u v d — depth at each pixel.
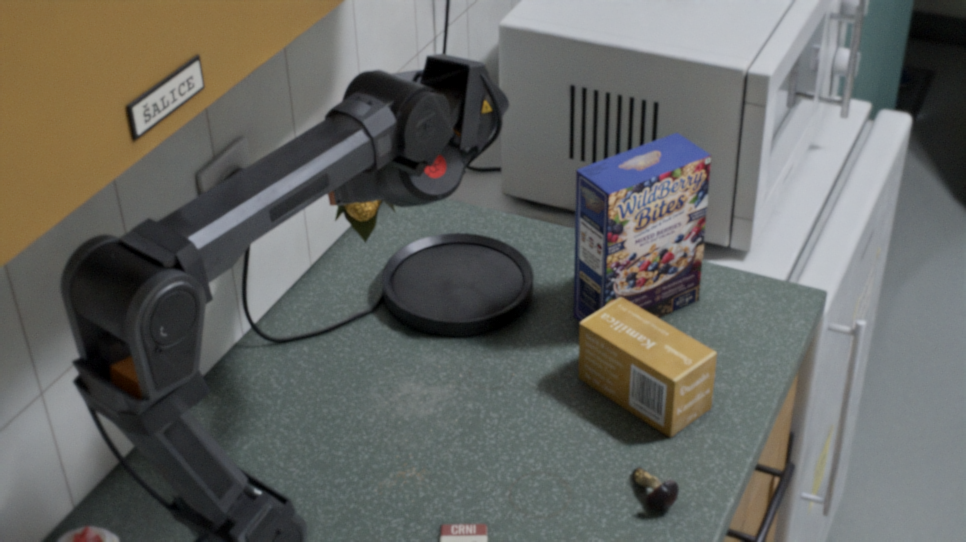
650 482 1.325
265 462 1.390
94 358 0.975
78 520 1.330
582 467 1.373
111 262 0.920
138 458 1.399
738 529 1.538
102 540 1.245
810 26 1.735
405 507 1.334
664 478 1.358
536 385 1.478
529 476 1.364
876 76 2.674
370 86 1.077
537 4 1.751
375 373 1.501
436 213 1.760
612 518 1.315
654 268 1.518
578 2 1.753
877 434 2.710
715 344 1.528
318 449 1.404
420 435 1.417
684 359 1.384
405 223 1.742
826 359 1.779
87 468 1.345
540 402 1.455
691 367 1.374
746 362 1.501
